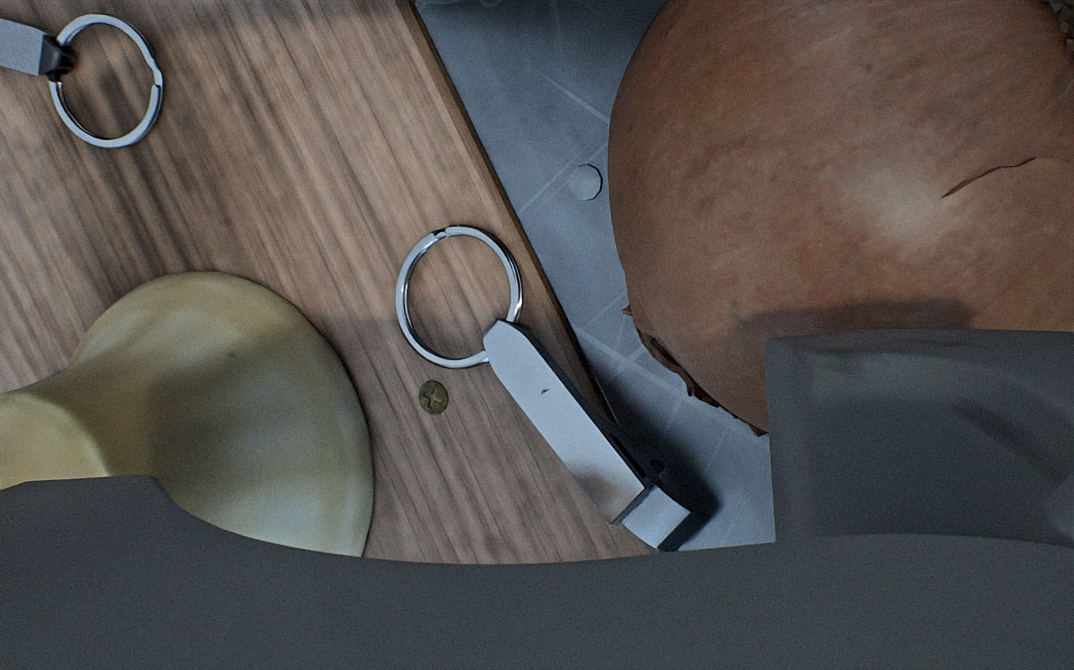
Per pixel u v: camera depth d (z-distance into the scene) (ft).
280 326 0.943
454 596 0.247
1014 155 0.542
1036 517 0.332
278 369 0.930
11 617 0.264
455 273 0.904
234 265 0.982
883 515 0.409
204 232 0.991
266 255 0.969
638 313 0.660
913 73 0.544
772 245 0.556
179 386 0.897
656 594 0.240
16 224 1.066
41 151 1.048
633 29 0.834
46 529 0.331
